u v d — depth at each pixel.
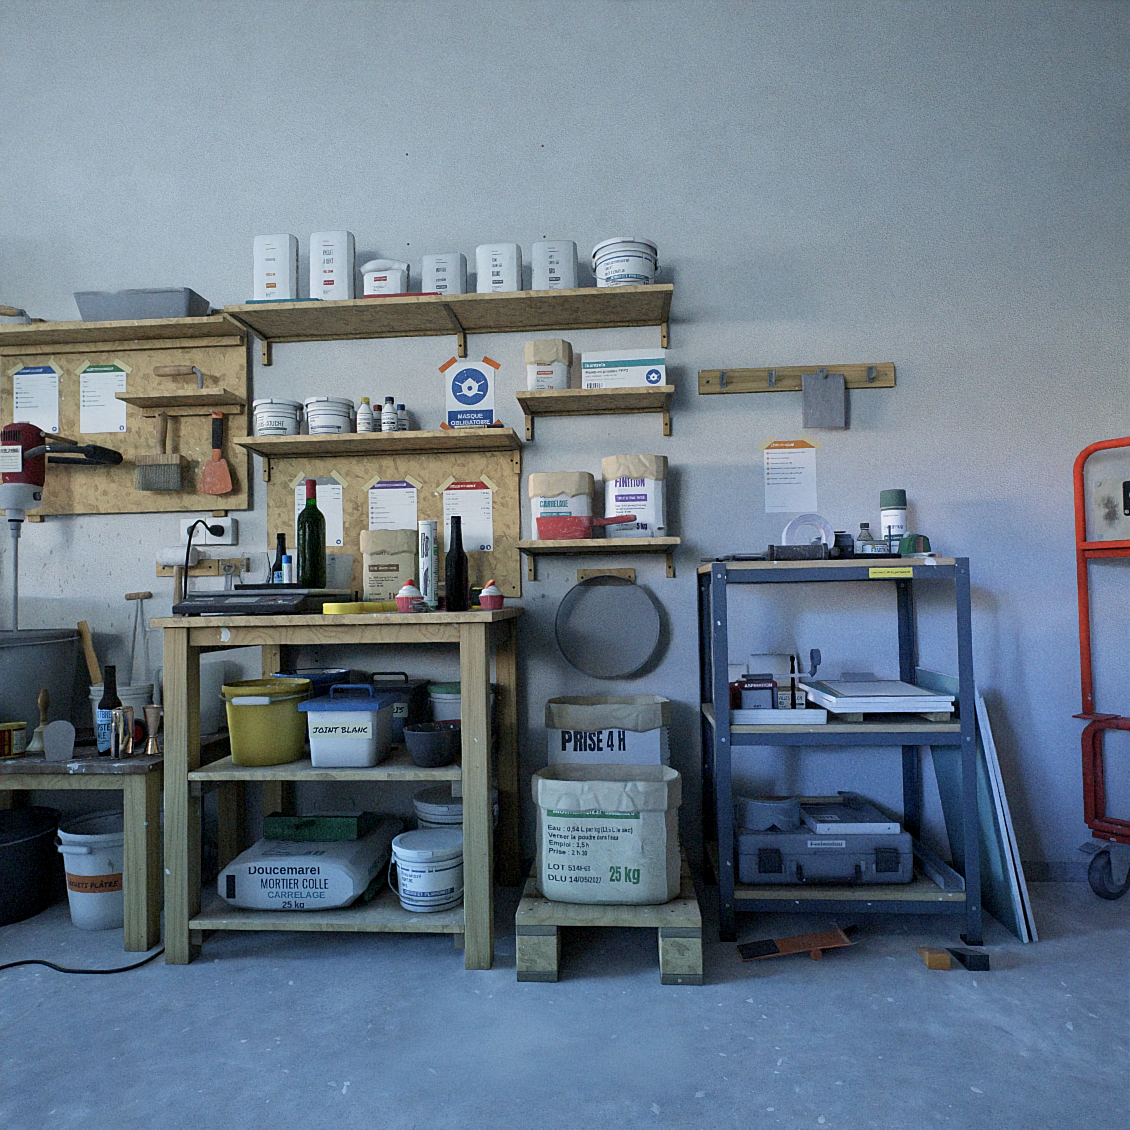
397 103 2.426
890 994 1.617
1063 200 2.263
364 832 2.050
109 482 2.427
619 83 2.373
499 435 2.186
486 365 2.379
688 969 1.670
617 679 2.324
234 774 1.810
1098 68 2.265
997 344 2.266
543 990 1.660
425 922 1.778
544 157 2.385
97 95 2.503
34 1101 1.322
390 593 2.210
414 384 2.397
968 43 2.296
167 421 2.359
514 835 2.258
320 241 2.262
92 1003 1.642
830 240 2.311
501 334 2.380
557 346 2.208
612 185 2.366
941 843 2.240
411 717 2.154
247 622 1.797
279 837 2.008
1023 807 2.225
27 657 2.156
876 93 2.312
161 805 2.422
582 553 2.317
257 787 2.400
